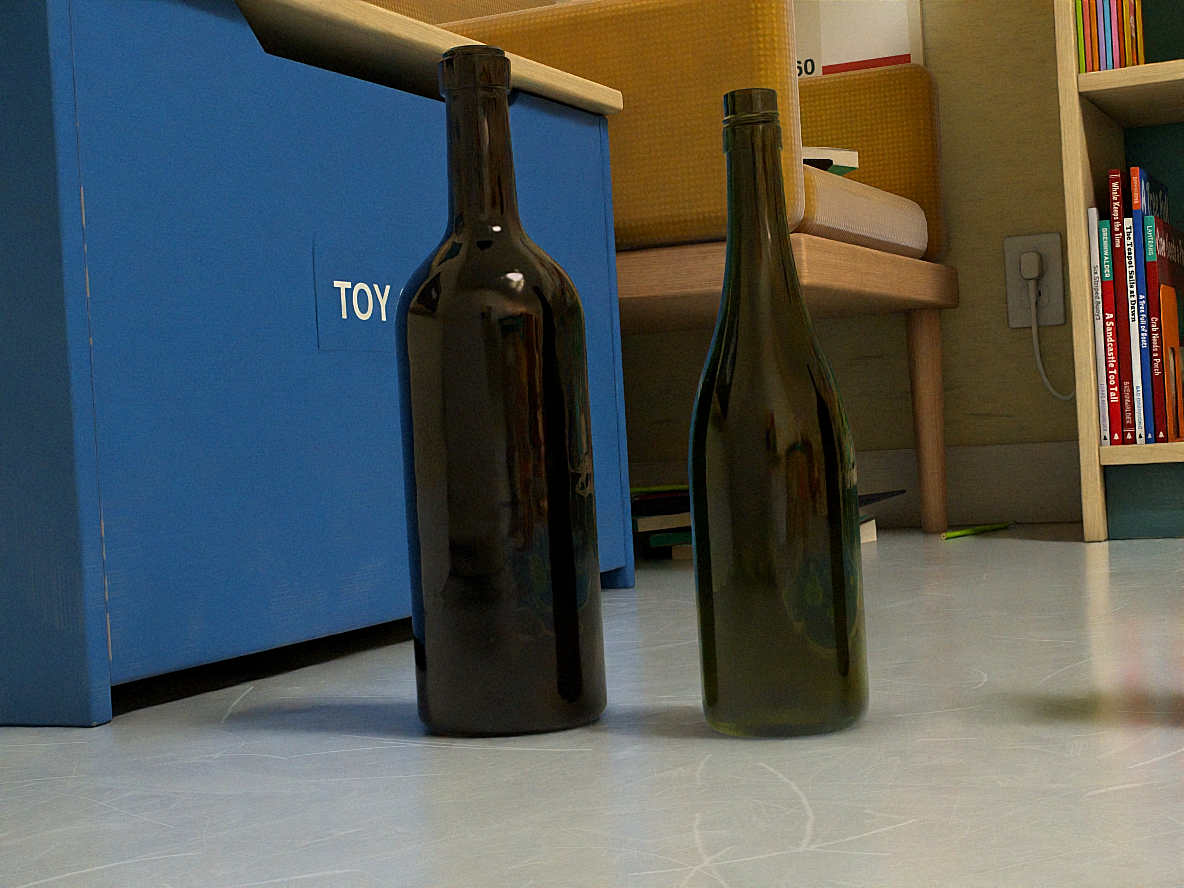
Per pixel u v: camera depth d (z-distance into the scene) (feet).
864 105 7.242
